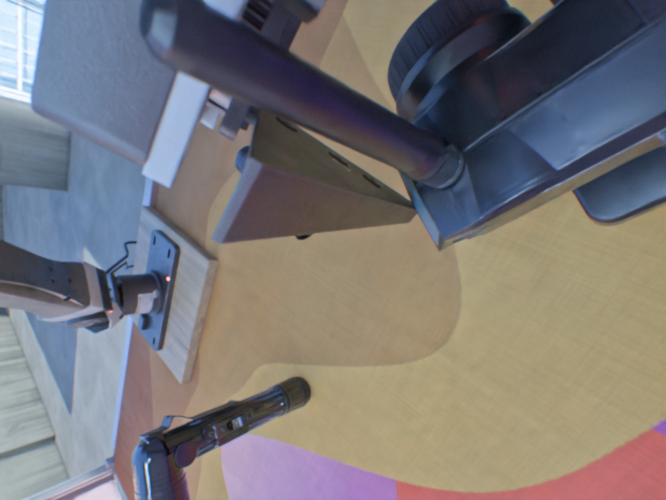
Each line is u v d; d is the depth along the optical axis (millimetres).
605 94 86
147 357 647
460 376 266
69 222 3453
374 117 69
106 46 50
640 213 176
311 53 332
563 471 227
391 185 290
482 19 105
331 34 315
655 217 189
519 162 97
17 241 5292
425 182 103
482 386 256
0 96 2747
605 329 207
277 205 74
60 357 4171
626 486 207
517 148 97
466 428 267
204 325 505
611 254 202
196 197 488
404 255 288
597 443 214
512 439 246
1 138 2873
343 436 349
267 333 413
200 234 490
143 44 51
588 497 220
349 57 305
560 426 226
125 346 723
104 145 59
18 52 2676
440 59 111
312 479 384
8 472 4220
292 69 51
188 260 484
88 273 418
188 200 503
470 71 103
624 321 201
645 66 81
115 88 54
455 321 265
